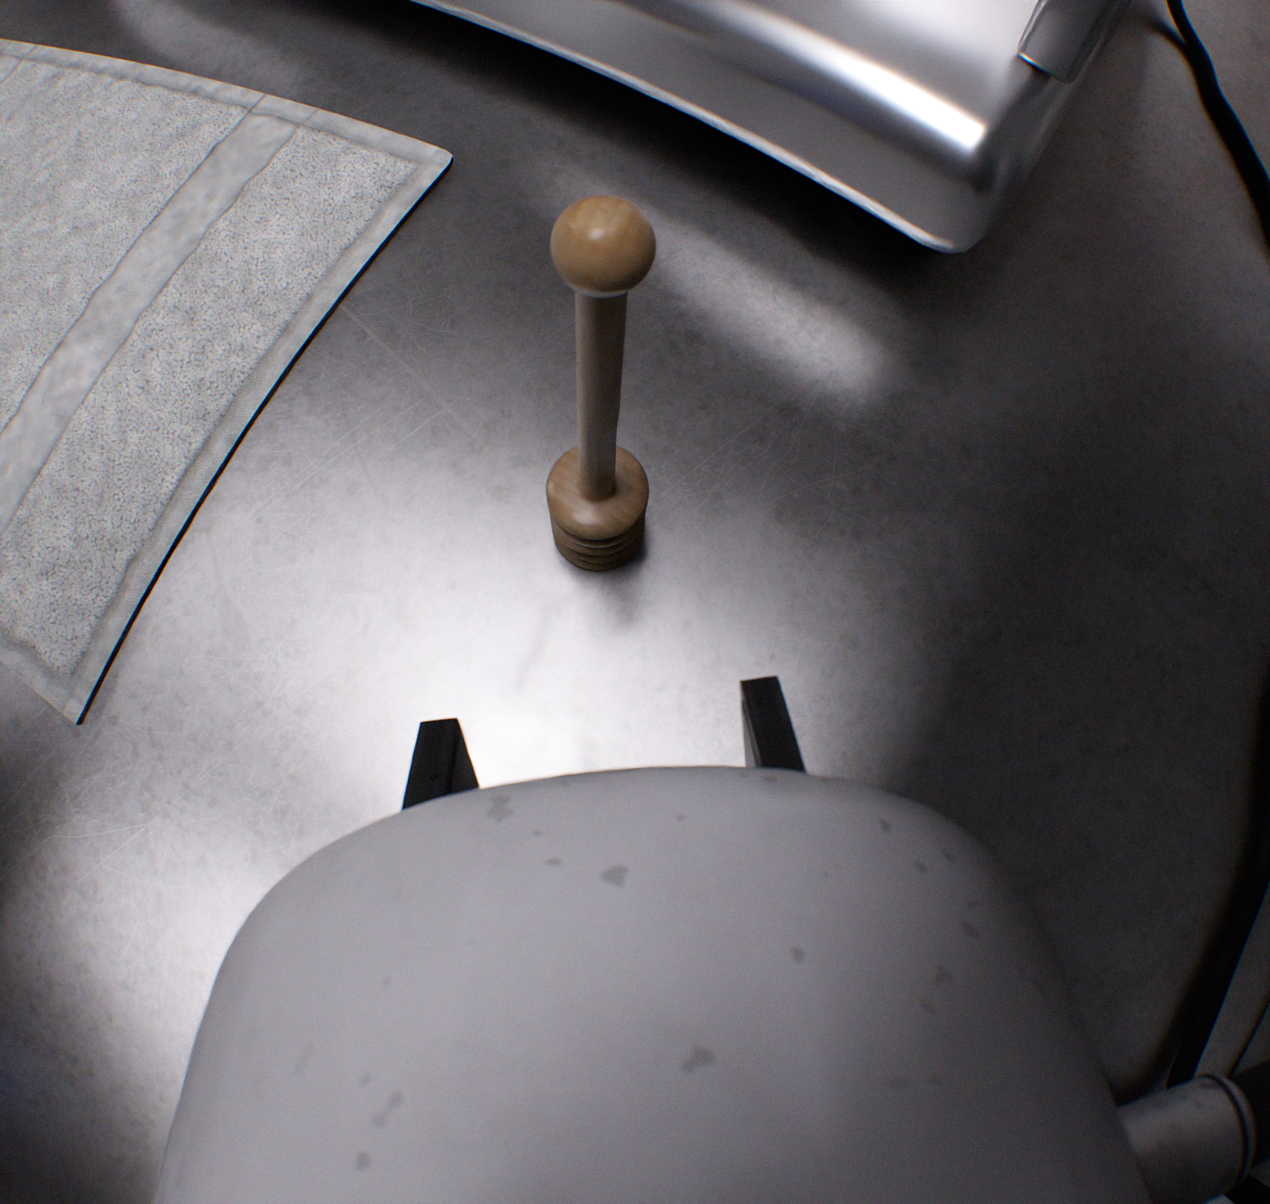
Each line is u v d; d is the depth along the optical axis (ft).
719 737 0.623
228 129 0.740
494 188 0.729
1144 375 0.707
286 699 0.621
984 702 0.633
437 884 0.182
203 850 0.592
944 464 0.677
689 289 0.707
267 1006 0.170
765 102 0.596
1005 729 0.629
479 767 0.614
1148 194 0.765
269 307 0.688
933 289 0.717
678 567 0.651
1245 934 0.568
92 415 0.663
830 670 0.636
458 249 0.712
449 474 0.664
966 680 0.637
